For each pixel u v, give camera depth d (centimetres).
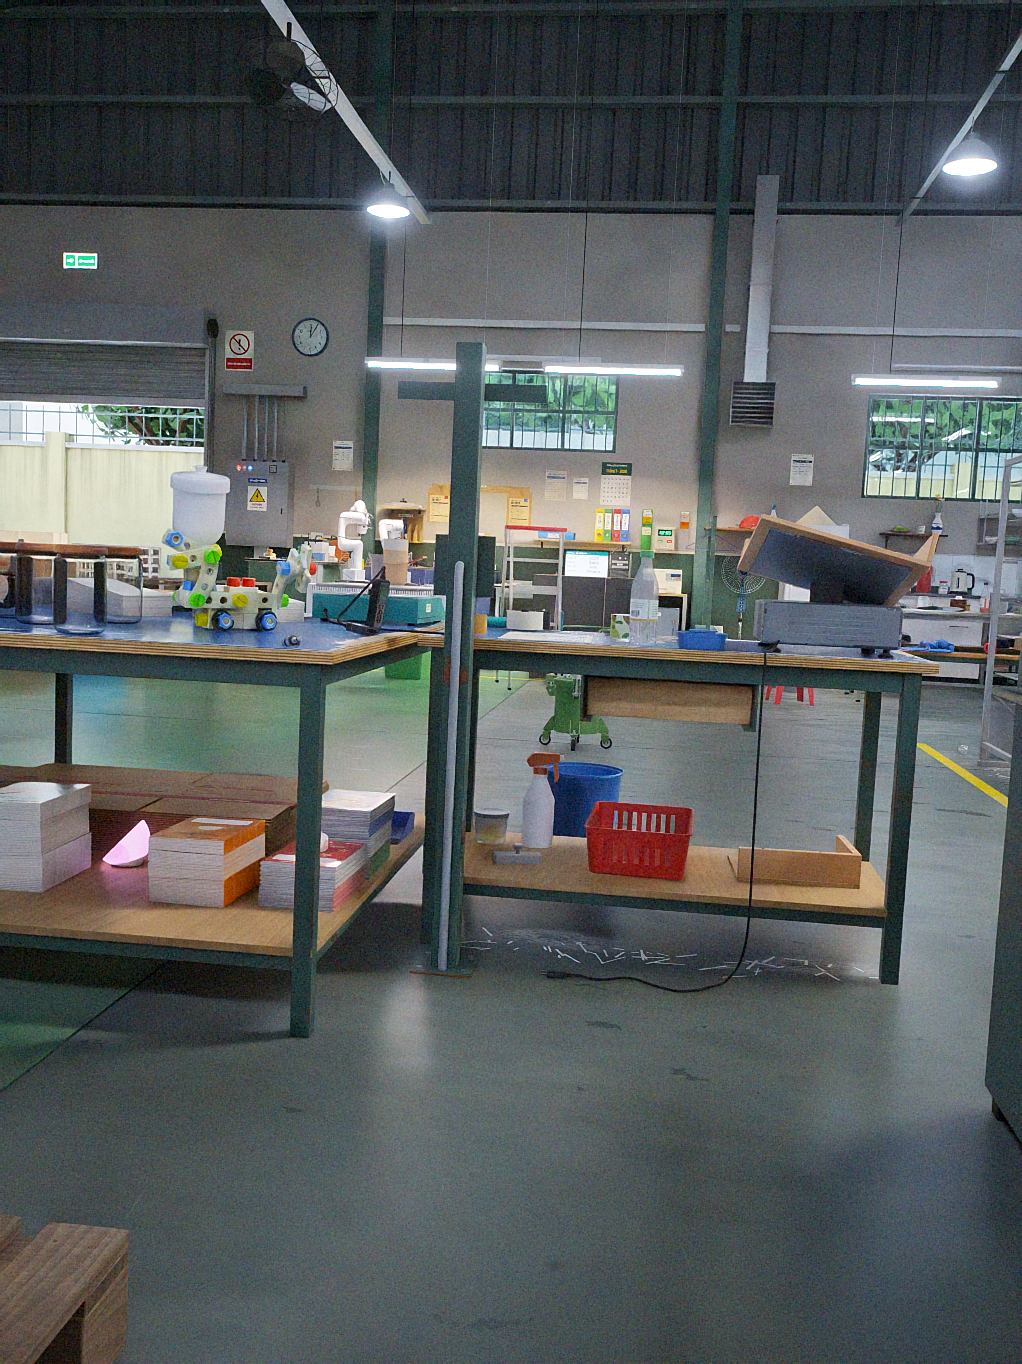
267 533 1270.2
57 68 1287.6
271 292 1269.6
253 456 1287.2
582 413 1248.4
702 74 1207.1
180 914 260.7
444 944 284.7
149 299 1286.6
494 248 1237.1
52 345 1298.3
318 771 238.5
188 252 1277.0
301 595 1105.7
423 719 743.8
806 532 289.7
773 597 1232.3
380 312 1247.2
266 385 1265.6
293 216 1259.9
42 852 272.4
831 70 1191.9
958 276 1184.1
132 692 814.0
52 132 1297.3
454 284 1245.3
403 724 716.8
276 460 1284.5
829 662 284.5
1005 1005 216.1
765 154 1209.0
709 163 1216.4
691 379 1223.9
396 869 321.2
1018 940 210.6
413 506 1244.2
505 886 302.1
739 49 1181.9
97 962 282.2
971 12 1171.9
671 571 1226.1
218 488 278.8
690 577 1241.0
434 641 295.9
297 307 1267.6
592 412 1247.1
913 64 1182.2
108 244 1286.9
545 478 1250.7
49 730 630.8
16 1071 222.4
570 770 409.7
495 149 1238.3
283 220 1261.6
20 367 1304.8
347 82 1251.1
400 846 331.8
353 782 523.3
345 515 875.7
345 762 573.7
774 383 1193.5
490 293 1241.5
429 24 1235.9
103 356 1292.3
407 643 299.7
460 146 1245.2
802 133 1200.2
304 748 237.9
